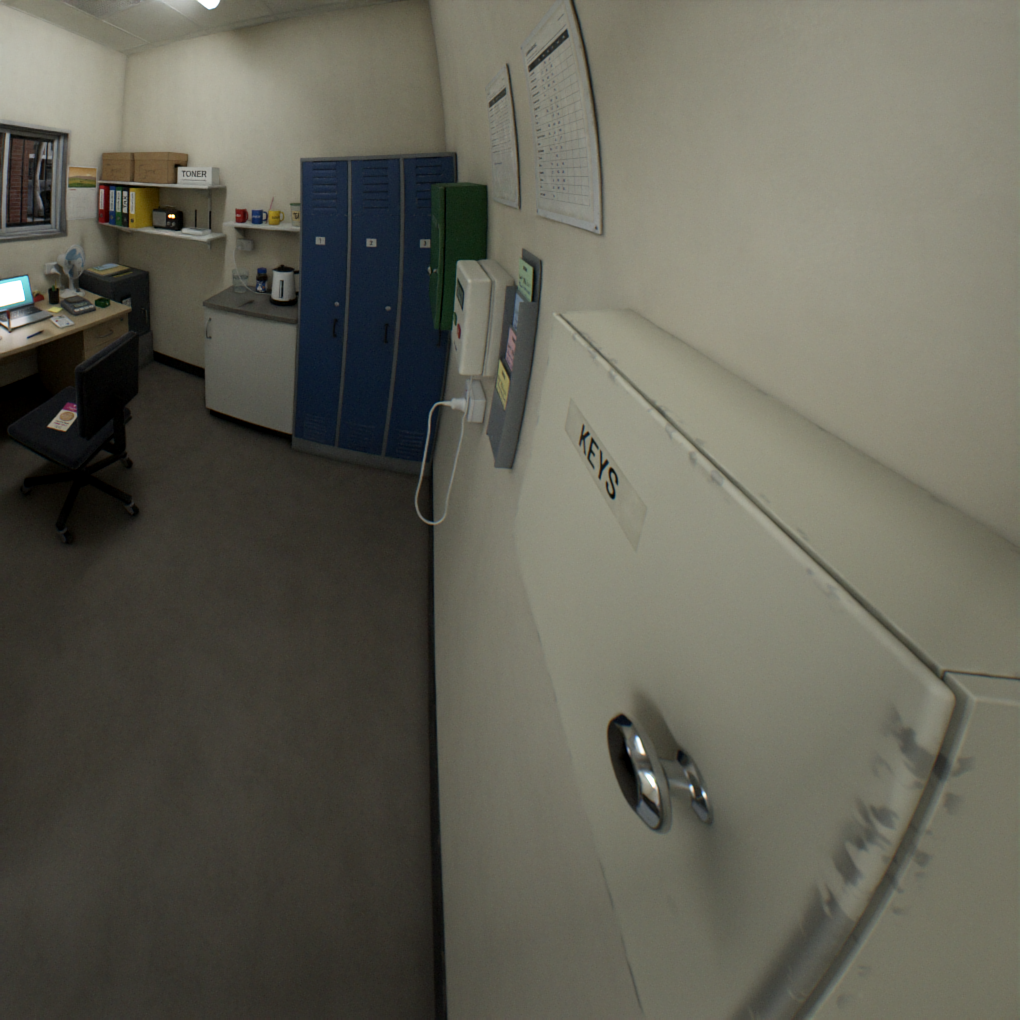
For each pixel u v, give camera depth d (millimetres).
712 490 55
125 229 2838
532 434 359
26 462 1230
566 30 349
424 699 342
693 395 96
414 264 1475
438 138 1897
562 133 389
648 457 91
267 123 2443
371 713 334
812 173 71
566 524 134
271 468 1402
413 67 2022
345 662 463
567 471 156
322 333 1620
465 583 409
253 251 2351
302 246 1751
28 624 504
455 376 1097
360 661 460
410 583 678
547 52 419
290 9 2337
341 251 1652
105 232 2839
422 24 2022
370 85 2140
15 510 926
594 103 306
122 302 2387
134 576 745
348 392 1493
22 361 1920
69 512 937
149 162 2561
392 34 2110
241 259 2384
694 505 59
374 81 2131
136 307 2526
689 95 157
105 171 2784
